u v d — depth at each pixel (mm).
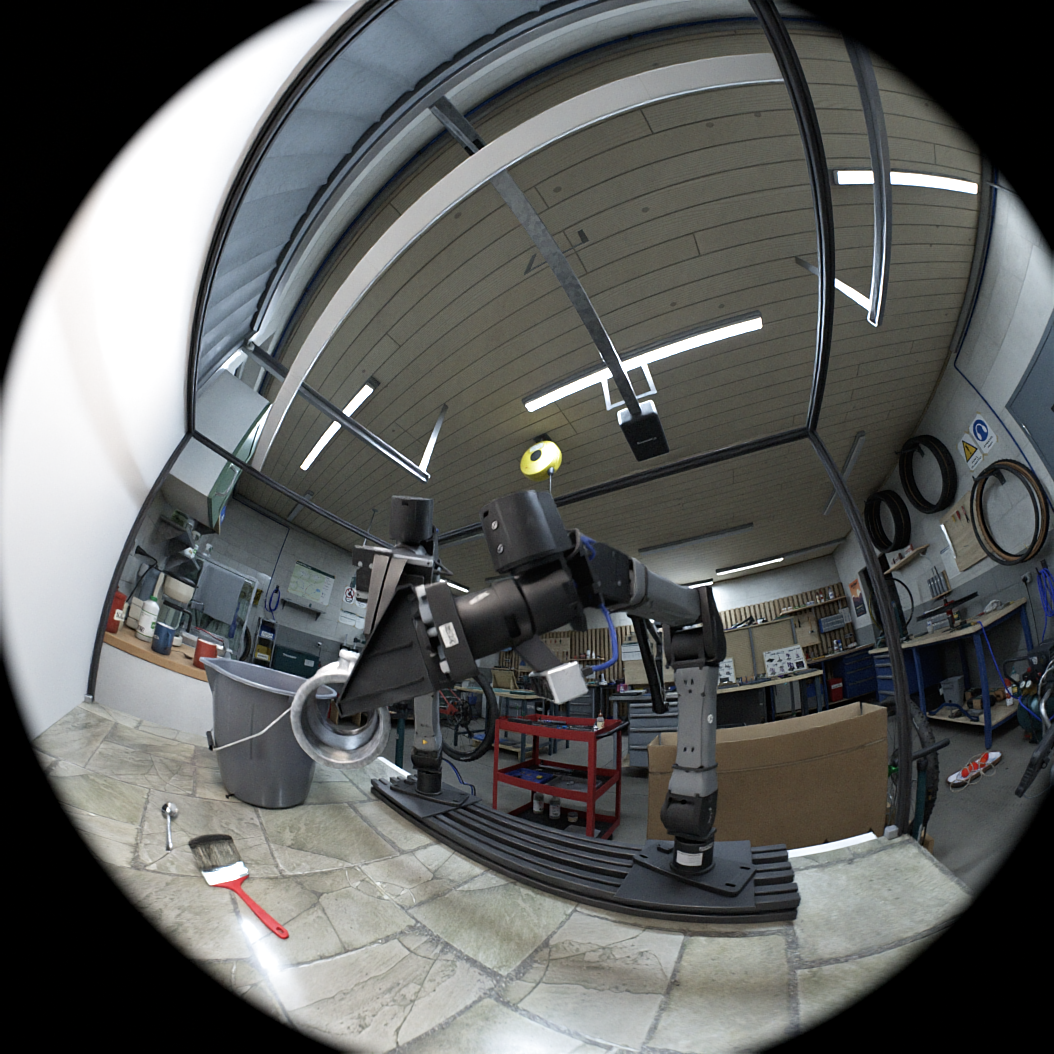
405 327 1304
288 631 2998
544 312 1284
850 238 569
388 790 449
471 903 190
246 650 2294
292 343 1228
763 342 1261
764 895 121
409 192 689
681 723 342
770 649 2452
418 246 926
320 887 126
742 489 2531
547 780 1298
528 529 246
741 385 1553
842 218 507
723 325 1189
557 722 1646
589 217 854
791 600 4103
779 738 554
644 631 1220
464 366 1567
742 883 149
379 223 784
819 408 426
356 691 152
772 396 1576
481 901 197
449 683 241
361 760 135
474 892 215
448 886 219
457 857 302
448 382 1662
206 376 510
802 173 421
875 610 2999
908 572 1816
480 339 1416
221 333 467
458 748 3065
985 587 682
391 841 301
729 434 1941
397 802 410
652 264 1017
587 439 2103
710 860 209
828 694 2835
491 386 1704
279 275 531
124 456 179
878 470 1998
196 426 561
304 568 3471
